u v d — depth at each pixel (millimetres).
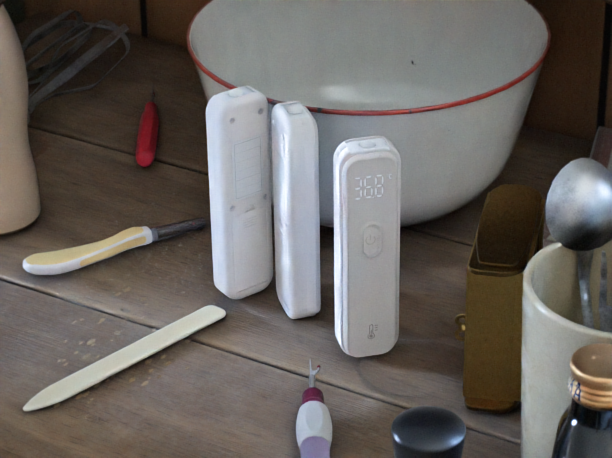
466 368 1036
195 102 1398
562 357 906
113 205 1261
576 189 951
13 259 1200
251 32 1287
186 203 1262
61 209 1257
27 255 1204
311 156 1069
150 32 1513
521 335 1016
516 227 1027
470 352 1030
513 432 1027
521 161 1307
